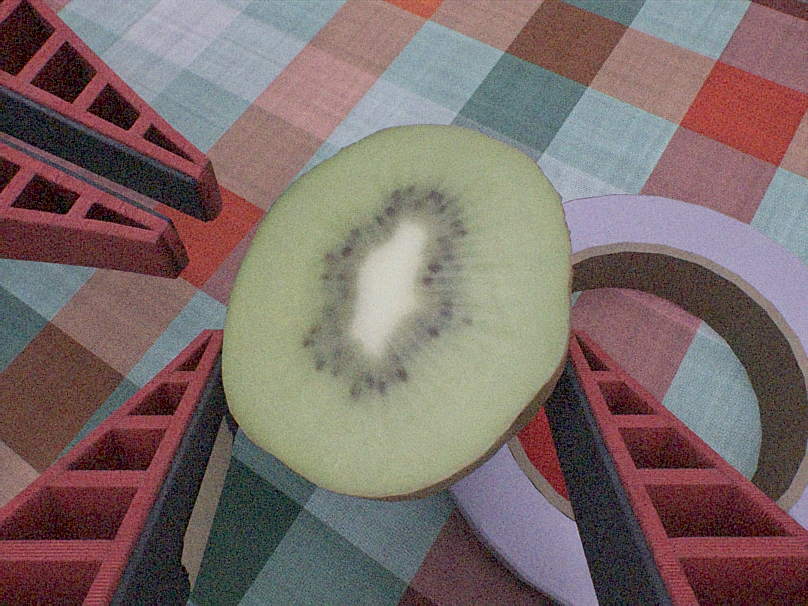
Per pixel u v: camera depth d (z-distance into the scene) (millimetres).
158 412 87
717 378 178
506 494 144
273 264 95
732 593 66
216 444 87
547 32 238
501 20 243
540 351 78
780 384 162
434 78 232
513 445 149
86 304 201
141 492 69
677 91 222
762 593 66
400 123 224
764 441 167
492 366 79
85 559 61
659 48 231
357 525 167
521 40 237
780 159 207
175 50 247
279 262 95
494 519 142
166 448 75
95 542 63
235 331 92
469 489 145
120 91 98
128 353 192
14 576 63
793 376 156
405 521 166
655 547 63
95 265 104
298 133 225
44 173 91
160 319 197
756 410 173
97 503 72
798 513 139
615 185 207
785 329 157
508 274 83
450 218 90
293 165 219
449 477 74
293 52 242
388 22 246
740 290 163
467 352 80
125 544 63
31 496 68
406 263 88
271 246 97
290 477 173
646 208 175
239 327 92
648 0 242
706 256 167
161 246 95
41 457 180
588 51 233
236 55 244
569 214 175
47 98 95
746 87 221
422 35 242
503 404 76
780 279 163
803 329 157
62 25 100
